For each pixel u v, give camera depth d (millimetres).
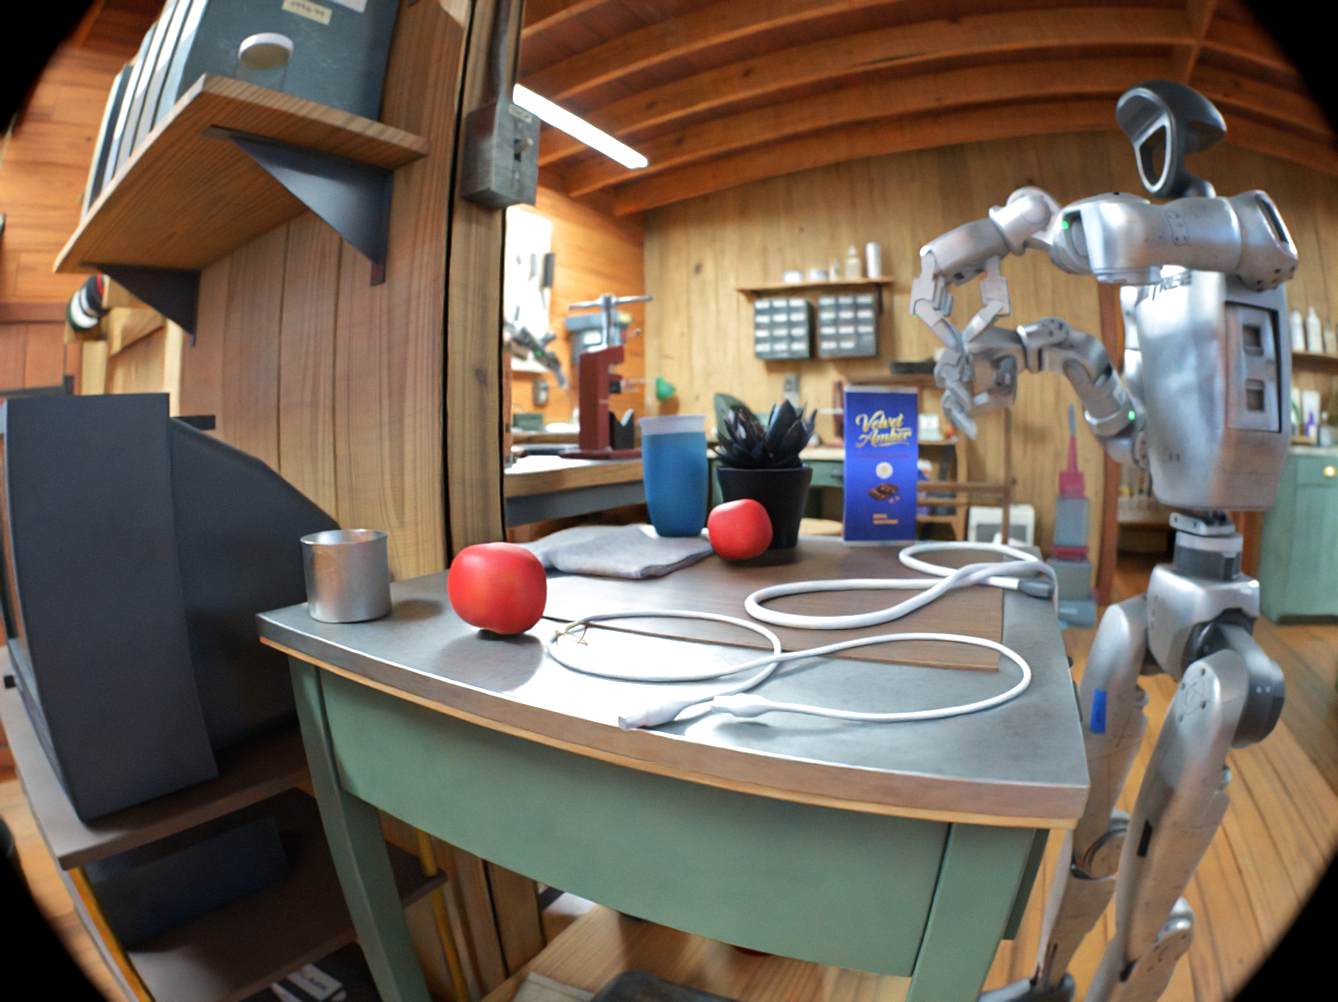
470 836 380
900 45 2187
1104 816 682
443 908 664
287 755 532
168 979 365
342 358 709
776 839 285
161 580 425
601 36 2227
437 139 623
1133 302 667
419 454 657
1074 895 698
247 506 532
